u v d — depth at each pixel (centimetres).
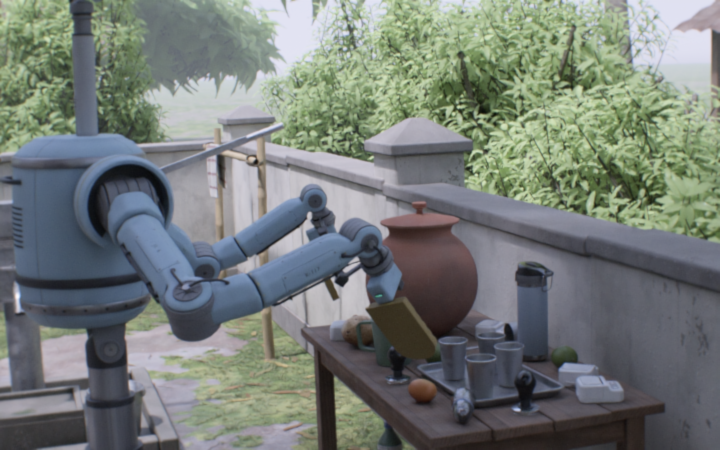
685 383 258.2
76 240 247.1
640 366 277.3
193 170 786.3
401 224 314.4
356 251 220.2
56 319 251.1
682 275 253.1
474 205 374.5
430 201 407.6
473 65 694.0
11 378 488.5
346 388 539.5
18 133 871.8
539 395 256.8
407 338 231.6
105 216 235.7
